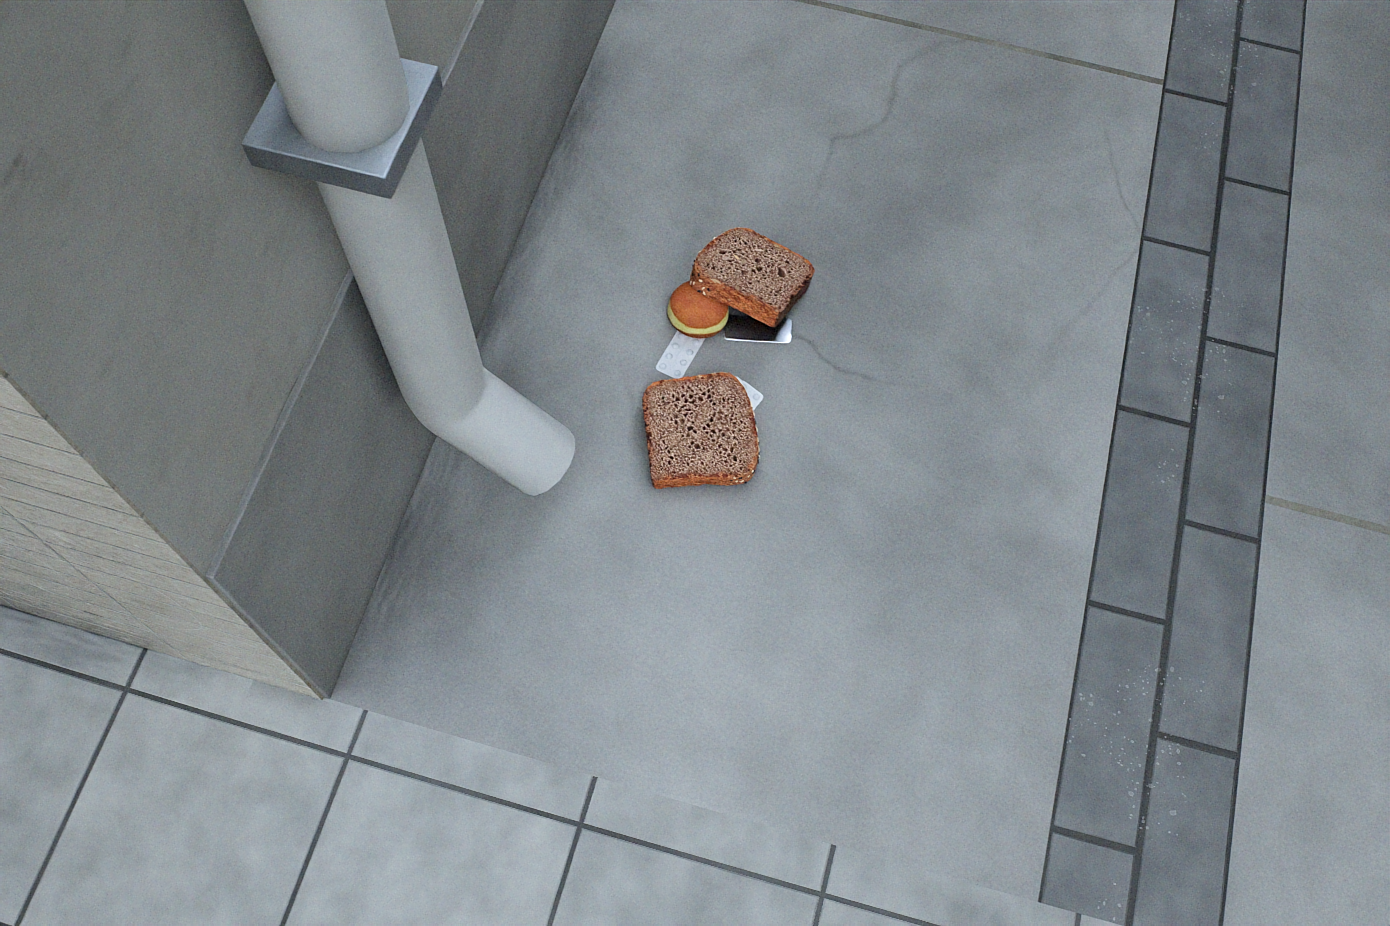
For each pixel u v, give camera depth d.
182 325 1.019
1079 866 1.511
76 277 0.864
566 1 1.804
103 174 0.864
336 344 1.315
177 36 0.907
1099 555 1.682
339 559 1.485
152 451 1.023
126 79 0.861
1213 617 1.648
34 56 0.764
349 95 0.977
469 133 1.549
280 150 1.034
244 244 1.086
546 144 1.895
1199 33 2.079
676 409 1.719
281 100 1.056
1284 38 2.079
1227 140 1.984
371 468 1.514
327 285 1.277
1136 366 1.806
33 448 0.941
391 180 1.040
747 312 1.758
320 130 1.010
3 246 0.781
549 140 1.906
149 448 1.018
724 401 1.725
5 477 1.040
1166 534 1.696
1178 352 1.817
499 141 1.672
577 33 1.903
